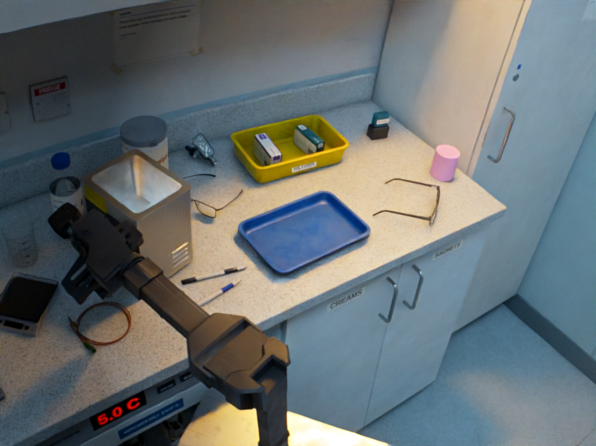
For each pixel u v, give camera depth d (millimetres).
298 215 1369
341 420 1758
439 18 1585
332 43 1613
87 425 928
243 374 699
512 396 2341
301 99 1622
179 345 1021
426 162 1687
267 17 1391
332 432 1165
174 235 1069
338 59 1670
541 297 2546
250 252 1242
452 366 2356
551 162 2055
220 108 1425
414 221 1488
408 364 1881
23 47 942
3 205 1068
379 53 1780
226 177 1384
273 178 1420
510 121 1615
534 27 1475
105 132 1221
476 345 2473
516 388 2376
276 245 1279
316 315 1317
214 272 1159
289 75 1568
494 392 2328
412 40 1674
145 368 961
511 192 1970
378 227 1431
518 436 2213
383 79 1804
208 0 1231
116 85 1174
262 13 1371
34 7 721
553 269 2452
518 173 1922
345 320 1427
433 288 1684
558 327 2546
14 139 1035
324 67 1648
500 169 1817
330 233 1361
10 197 1074
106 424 967
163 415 1091
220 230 1257
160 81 1263
